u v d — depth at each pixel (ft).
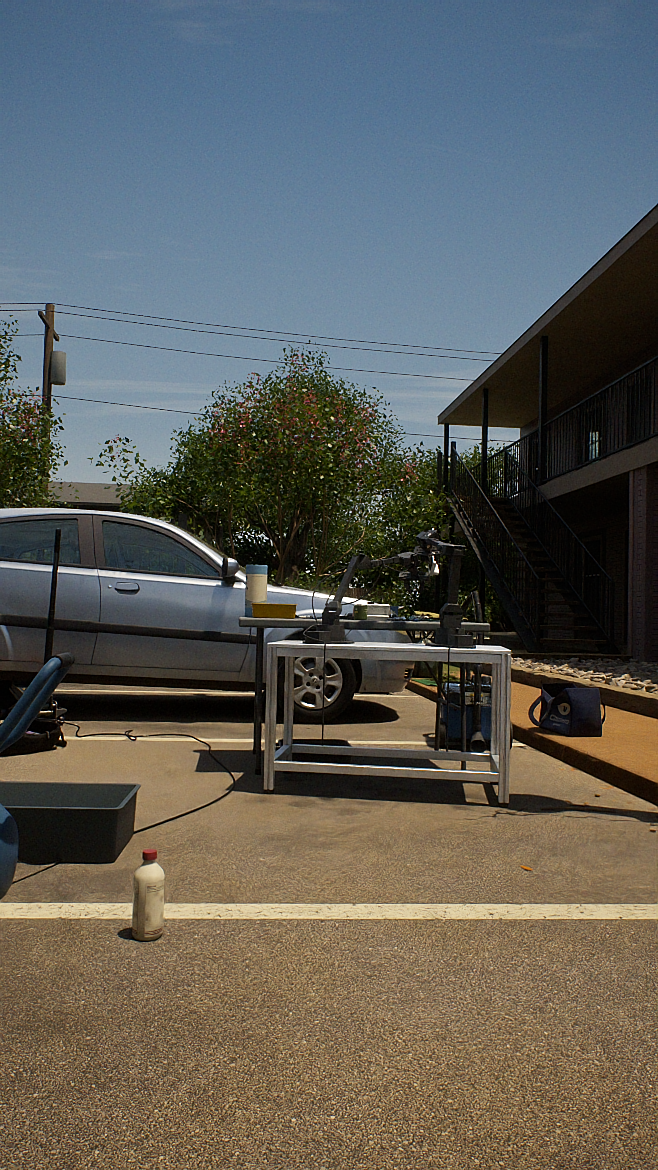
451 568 11.415
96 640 17.537
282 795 10.973
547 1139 3.867
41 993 5.203
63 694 22.856
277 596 18.118
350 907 6.858
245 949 5.956
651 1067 4.511
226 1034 4.756
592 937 6.336
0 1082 4.221
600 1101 4.182
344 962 5.775
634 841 9.111
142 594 17.744
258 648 12.596
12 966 5.581
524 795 11.331
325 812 10.097
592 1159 3.731
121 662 17.604
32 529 21.620
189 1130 3.870
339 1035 4.775
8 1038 4.652
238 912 6.683
